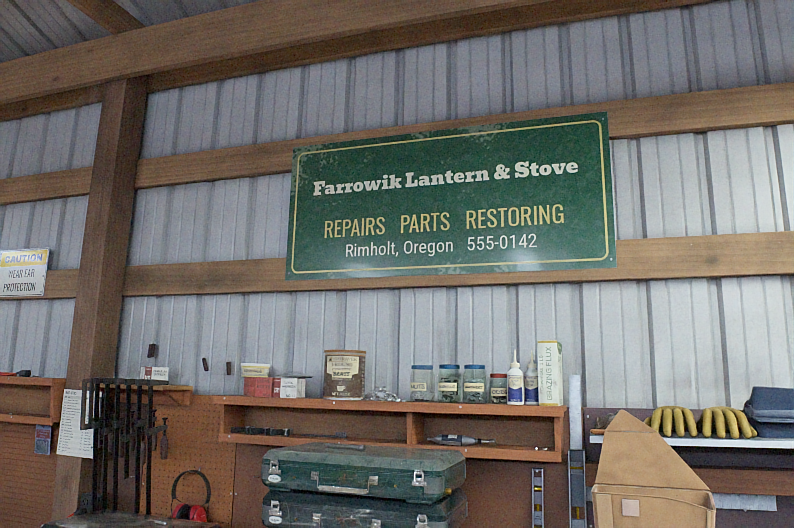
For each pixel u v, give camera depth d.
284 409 2.325
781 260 1.898
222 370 2.534
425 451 1.772
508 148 2.276
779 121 1.988
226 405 2.261
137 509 2.251
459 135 2.352
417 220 2.338
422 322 2.291
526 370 2.130
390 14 2.362
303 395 2.186
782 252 1.901
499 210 2.239
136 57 2.779
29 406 2.756
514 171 2.250
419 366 2.036
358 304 2.394
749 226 1.984
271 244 2.579
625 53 2.261
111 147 2.765
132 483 2.500
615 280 2.083
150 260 2.782
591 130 2.185
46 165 3.142
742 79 2.084
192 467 2.421
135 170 2.861
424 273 2.285
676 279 2.027
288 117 2.685
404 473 1.554
